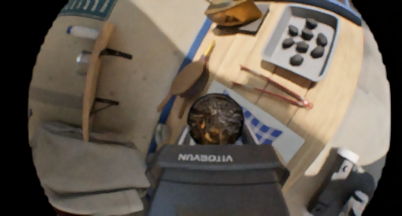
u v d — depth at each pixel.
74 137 0.422
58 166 0.261
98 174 0.383
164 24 0.516
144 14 0.435
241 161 0.083
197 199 0.061
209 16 0.460
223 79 0.498
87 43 0.348
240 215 0.050
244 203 0.058
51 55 0.218
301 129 0.278
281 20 0.295
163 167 0.082
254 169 0.079
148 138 0.840
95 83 0.409
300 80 0.291
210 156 0.088
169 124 0.767
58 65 0.283
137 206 0.376
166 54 0.615
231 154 0.090
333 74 0.221
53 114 0.349
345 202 0.401
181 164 0.082
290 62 0.299
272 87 0.351
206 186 0.069
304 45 0.256
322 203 0.536
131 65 0.541
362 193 0.264
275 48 0.342
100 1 0.268
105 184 0.360
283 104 0.322
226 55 0.504
